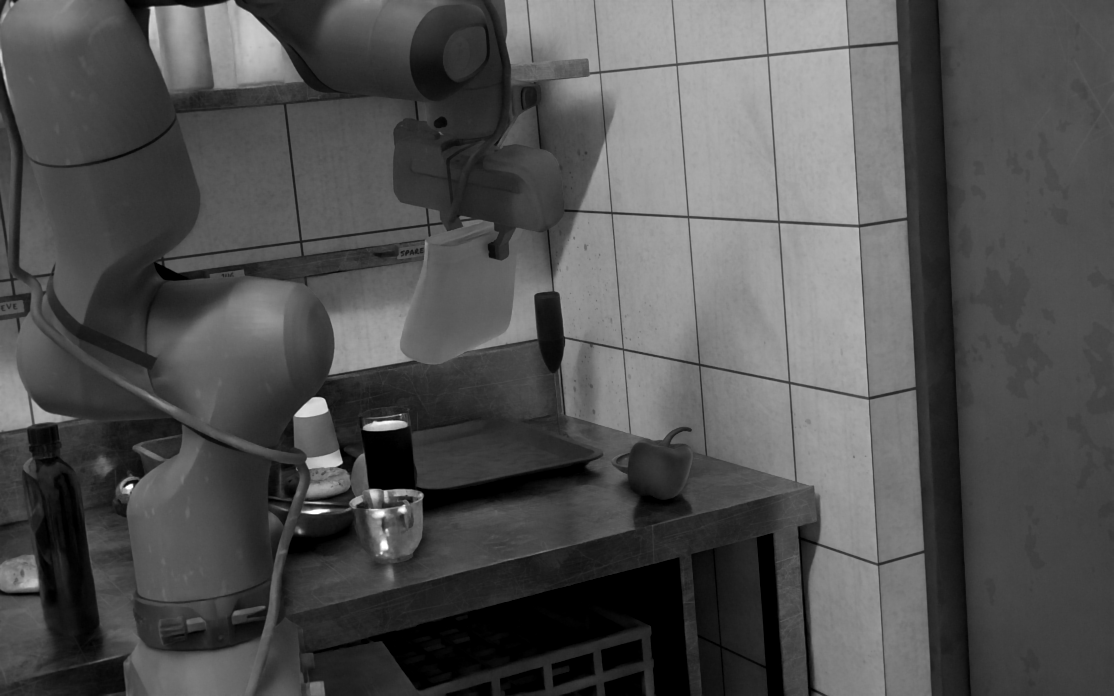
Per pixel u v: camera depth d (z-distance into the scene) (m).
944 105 1.778
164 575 1.234
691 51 2.013
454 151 1.626
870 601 1.868
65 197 1.123
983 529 1.834
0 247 2.051
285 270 2.226
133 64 1.098
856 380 1.824
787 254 1.902
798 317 1.903
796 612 1.946
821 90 1.796
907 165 1.792
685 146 2.061
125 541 1.941
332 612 1.622
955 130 1.769
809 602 1.978
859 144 1.764
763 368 1.985
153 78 1.118
